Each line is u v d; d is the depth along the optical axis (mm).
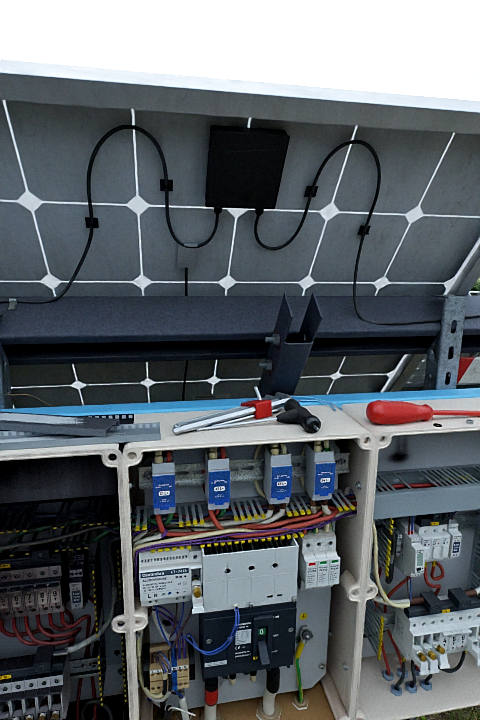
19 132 597
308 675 806
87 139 616
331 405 761
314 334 715
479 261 849
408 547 772
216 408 743
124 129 612
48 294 818
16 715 652
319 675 811
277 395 770
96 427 601
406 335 841
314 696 820
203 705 777
